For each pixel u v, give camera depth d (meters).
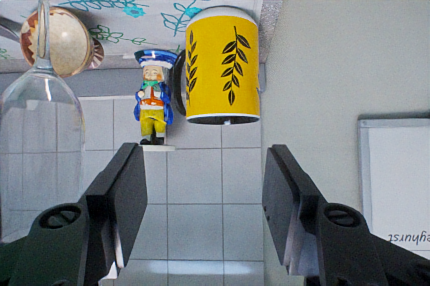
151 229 0.485
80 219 0.068
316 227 0.073
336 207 0.077
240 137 0.479
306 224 0.077
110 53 0.417
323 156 0.477
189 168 0.484
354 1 0.483
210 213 0.478
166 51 0.404
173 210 0.483
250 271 0.469
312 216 0.080
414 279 0.061
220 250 0.474
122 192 0.083
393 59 0.475
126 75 0.490
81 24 0.280
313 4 0.488
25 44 0.288
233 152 0.479
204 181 0.481
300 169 0.091
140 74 0.488
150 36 0.358
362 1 0.482
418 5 0.475
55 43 0.317
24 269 0.053
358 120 0.470
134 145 0.104
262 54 0.433
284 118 0.485
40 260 0.055
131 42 0.377
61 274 0.053
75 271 0.053
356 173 0.472
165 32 0.347
